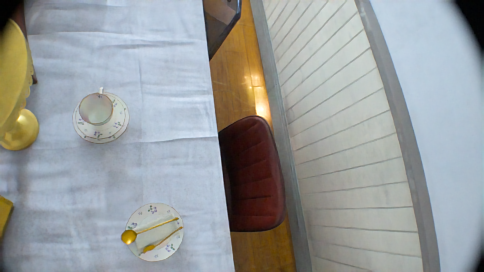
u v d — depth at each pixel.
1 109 0.329
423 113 0.775
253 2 1.879
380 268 0.929
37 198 0.559
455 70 0.649
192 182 0.704
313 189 1.351
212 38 1.731
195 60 0.798
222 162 1.072
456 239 0.672
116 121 0.655
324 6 1.139
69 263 0.552
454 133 0.676
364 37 0.936
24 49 0.359
